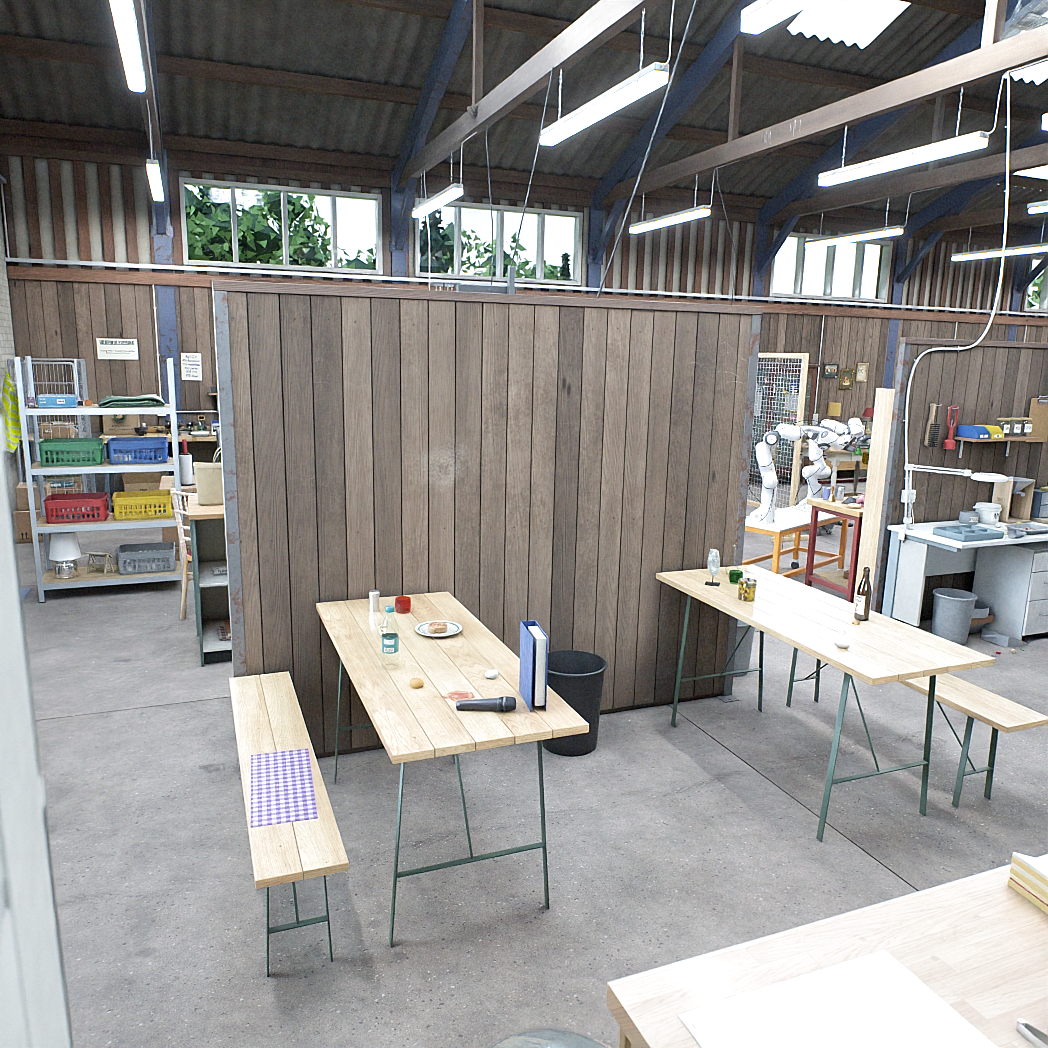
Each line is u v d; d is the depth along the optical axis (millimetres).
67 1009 492
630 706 4398
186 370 9256
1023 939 1368
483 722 2481
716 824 3340
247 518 3465
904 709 4478
